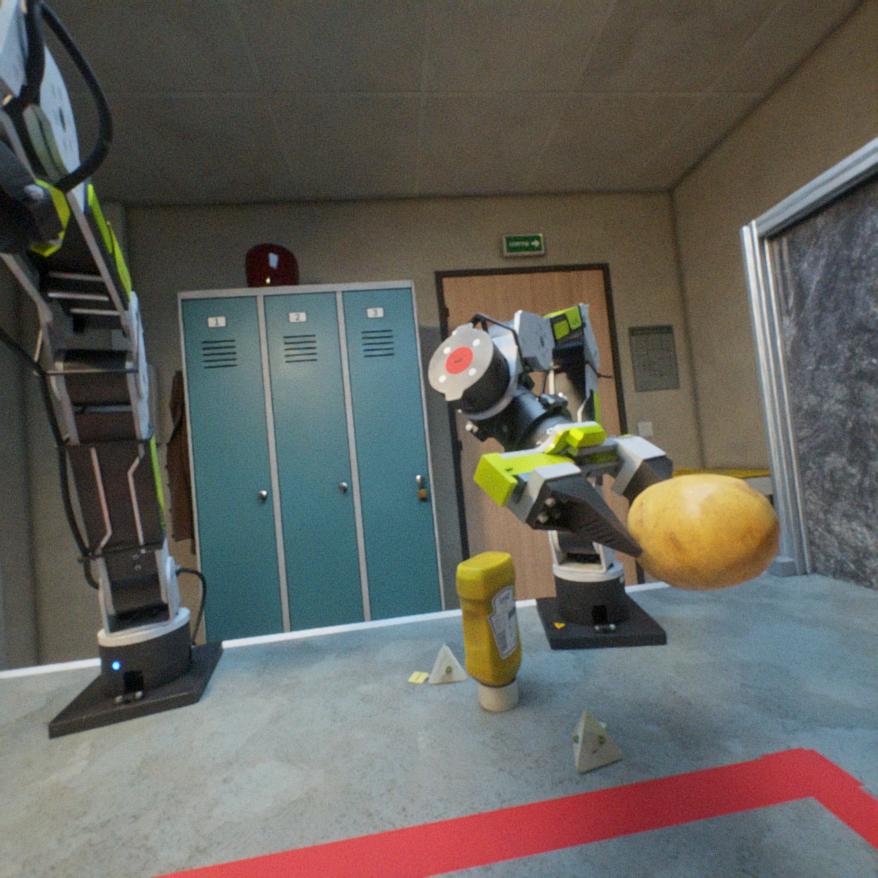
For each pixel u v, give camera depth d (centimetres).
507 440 34.8
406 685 46.5
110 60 134.6
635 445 34.5
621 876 24.1
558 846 26.2
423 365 217.2
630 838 26.3
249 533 152.1
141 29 126.3
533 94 163.1
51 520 195.2
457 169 202.4
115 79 141.0
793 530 68.1
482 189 219.8
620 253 231.9
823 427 64.5
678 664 45.4
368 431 158.4
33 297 33.9
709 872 23.9
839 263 60.1
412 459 159.6
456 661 46.6
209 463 151.8
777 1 136.3
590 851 25.7
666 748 33.5
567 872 24.6
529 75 154.7
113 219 200.4
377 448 158.4
